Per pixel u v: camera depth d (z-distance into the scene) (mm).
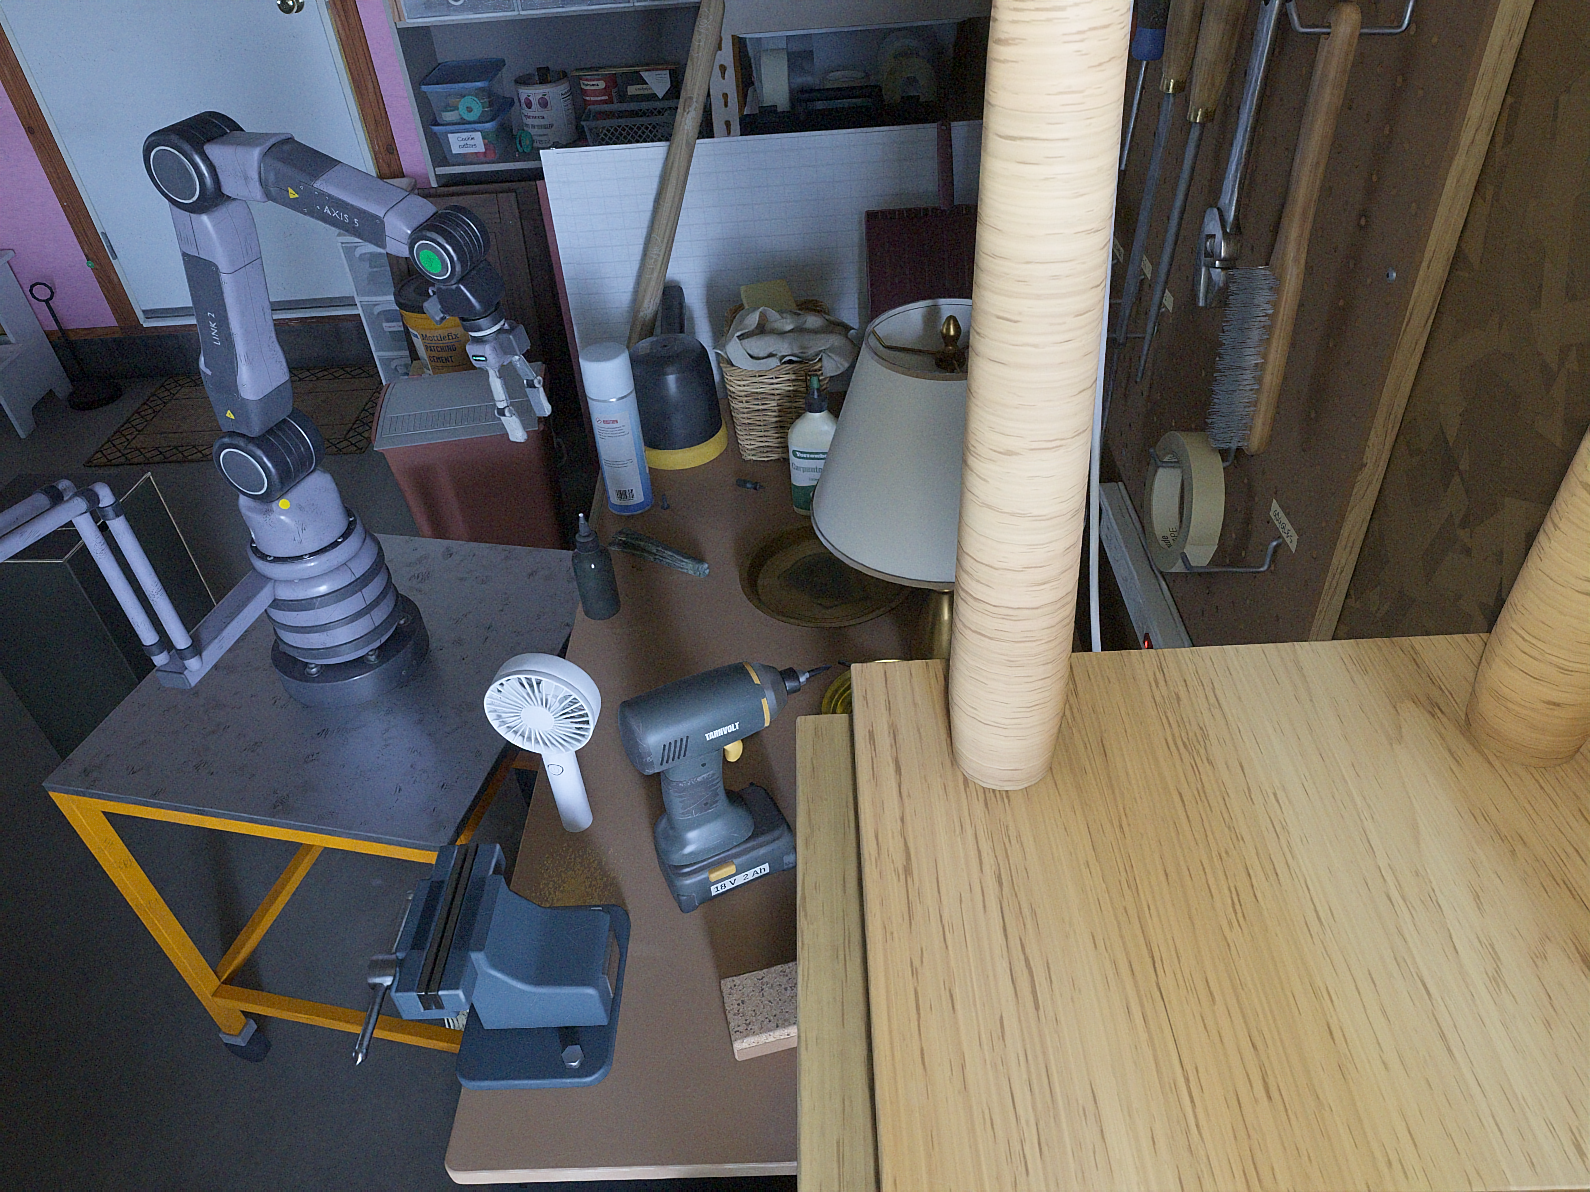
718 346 1565
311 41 3254
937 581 920
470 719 1457
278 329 3825
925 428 877
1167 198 996
